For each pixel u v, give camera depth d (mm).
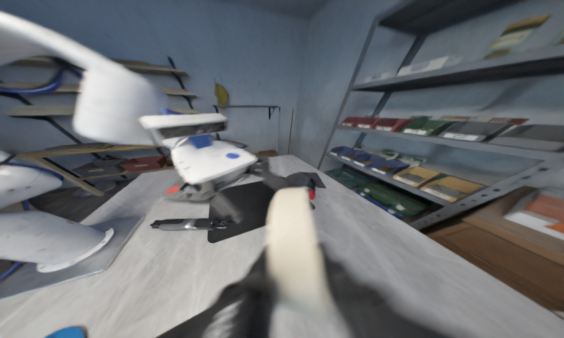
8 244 215
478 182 641
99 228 366
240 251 321
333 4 1066
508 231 330
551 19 426
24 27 104
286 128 2204
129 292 250
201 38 1195
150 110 173
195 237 357
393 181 660
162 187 593
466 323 211
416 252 317
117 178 1866
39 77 1061
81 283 263
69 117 1278
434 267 286
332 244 337
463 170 674
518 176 359
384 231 372
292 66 1587
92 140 1464
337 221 406
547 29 435
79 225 301
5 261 887
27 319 218
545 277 309
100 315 222
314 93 1547
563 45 278
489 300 236
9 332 205
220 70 1396
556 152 313
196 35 1173
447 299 238
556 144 317
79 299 241
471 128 502
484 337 198
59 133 1336
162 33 1105
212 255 313
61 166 1392
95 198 1526
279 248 62
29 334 203
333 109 1348
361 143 1161
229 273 278
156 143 193
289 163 854
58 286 259
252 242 343
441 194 521
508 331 203
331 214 434
